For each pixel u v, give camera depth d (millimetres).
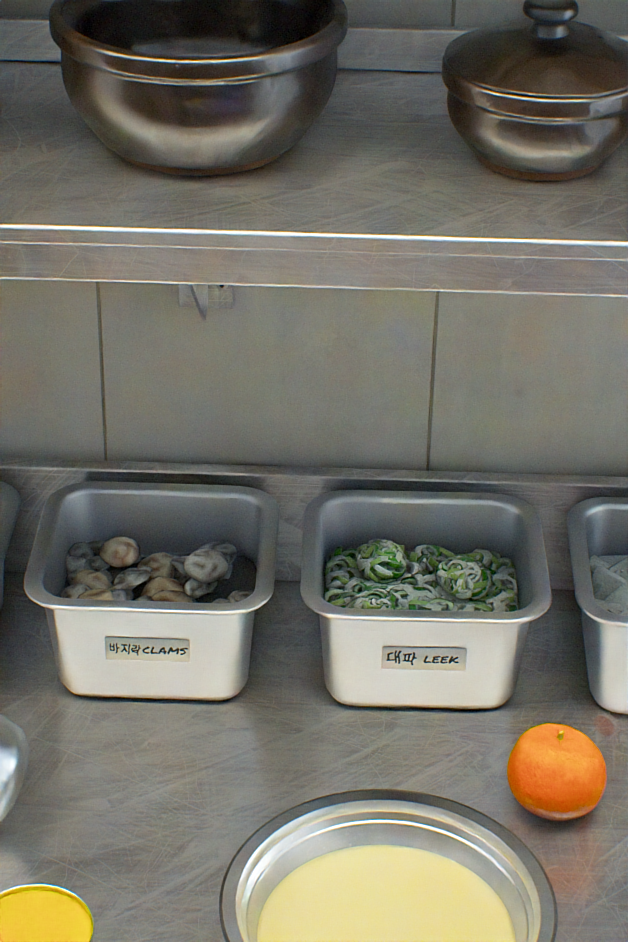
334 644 1349
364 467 1489
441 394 1451
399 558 1419
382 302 1411
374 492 1446
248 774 1326
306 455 1484
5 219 1095
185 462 1492
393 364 1438
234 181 1145
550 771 1256
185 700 1392
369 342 1429
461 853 1197
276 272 1099
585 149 1124
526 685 1413
